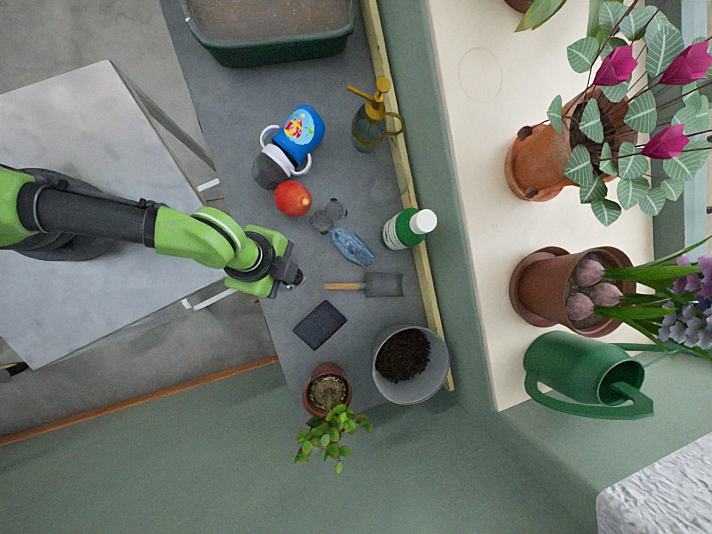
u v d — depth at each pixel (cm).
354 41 49.8
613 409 31.4
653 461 31.4
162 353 120.7
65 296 50.4
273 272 32.5
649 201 29.4
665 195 29.5
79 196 18.5
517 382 45.9
